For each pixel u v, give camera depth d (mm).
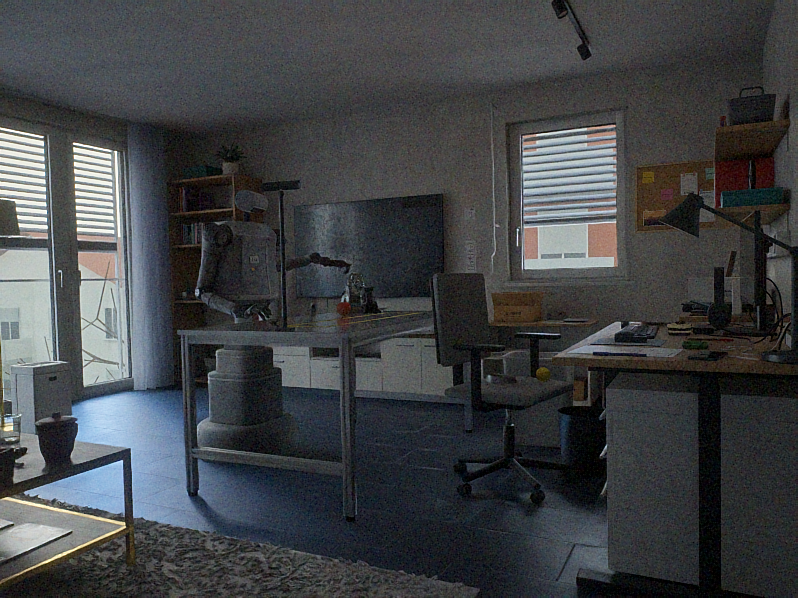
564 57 4148
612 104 4489
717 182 3498
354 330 2527
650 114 4381
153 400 5149
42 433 1908
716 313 2031
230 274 3324
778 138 3036
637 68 4404
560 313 4627
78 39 3658
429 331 4768
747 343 2022
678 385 1951
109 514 2584
